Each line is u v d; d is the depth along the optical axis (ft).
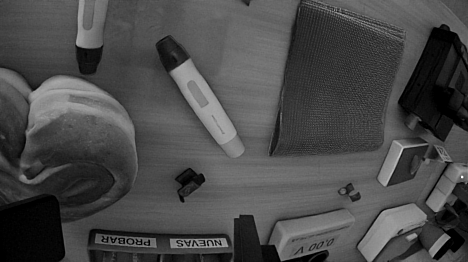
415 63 0.774
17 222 0.210
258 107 0.667
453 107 0.655
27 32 0.430
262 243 0.939
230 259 0.796
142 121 0.597
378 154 0.914
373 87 0.731
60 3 0.431
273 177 0.790
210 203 0.766
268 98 0.664
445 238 1.238
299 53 0.616
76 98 0.434
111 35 0.495
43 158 0.396
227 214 0.808
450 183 1.179
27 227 0.225
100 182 0.462
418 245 1.706
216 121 0.553
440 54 0.688
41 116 0.396
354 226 1.118
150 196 0.696
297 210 0.904
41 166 0.417
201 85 0.529
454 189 1.190
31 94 0.439
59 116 0.402
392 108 0.828
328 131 0.713
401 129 0.900
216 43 0.567
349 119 0.742
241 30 0.569
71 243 0.699
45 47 0.458
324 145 0.721
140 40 0.516
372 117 0.779
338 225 0.880
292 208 0.889
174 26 0.524
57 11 0.436
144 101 0.578
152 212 0.723
